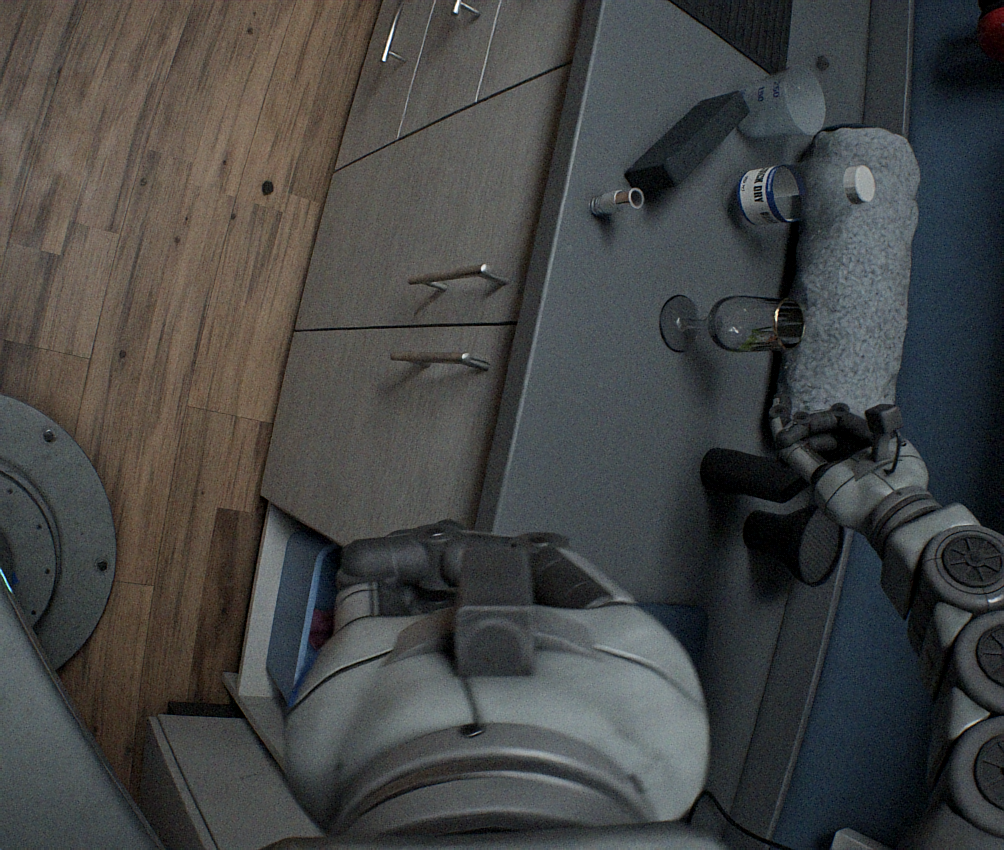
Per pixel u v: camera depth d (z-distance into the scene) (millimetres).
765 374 911
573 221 731
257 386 1454
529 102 864
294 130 1438
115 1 1213
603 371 768
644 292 789
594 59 728
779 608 977
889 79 968
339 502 1077
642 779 135
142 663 1368
